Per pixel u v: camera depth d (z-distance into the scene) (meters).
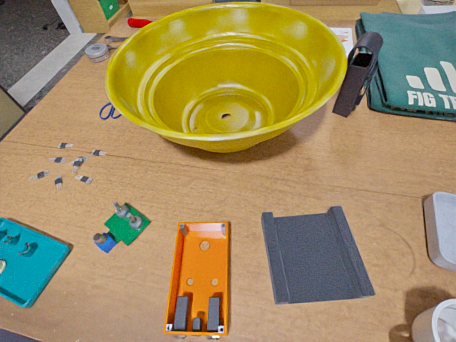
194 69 0.447
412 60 0.434
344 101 0.392
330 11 0.686
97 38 2.375
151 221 0.333
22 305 0.274
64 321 0.271
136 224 0.314
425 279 0.265
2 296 0.282
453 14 0.538
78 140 0.439
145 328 0.261
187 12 0.415
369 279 0.248
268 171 0.364
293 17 0.381
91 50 0.587
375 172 0.347
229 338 0.249
